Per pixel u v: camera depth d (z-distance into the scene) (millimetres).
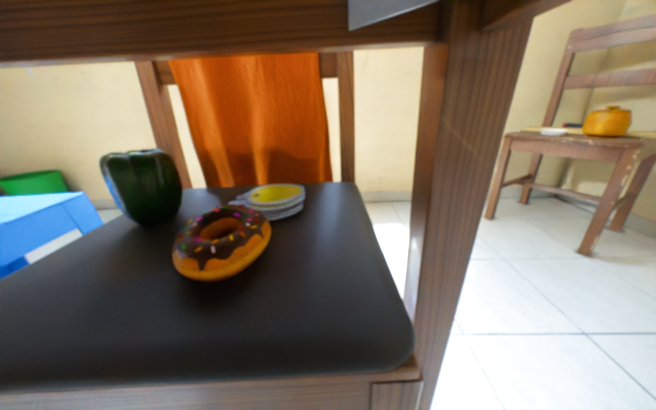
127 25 180
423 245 235
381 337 162
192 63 428
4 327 177
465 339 625
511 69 170
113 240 288
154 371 152
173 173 318
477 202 213
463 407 487
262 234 237
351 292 196
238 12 175
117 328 173
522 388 515
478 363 567
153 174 291
